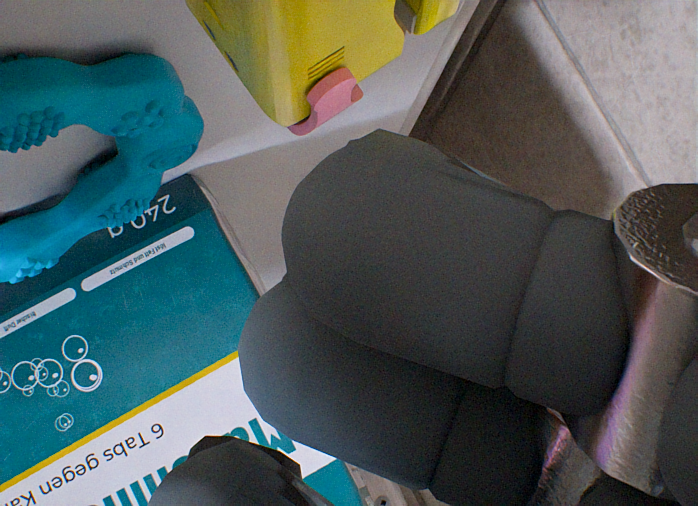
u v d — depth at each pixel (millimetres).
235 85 280
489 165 504
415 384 90
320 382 91
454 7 201
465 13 323
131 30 227
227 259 314
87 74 219
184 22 235
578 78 406
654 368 72
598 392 74
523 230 74
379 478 591
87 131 261
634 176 399
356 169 79
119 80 223
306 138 346
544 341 74
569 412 77
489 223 75
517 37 432
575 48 399
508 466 89
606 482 86
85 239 316
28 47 213
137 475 304
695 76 344
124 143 257
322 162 81
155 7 223
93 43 224
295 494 100
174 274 313
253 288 312
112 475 304
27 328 313
